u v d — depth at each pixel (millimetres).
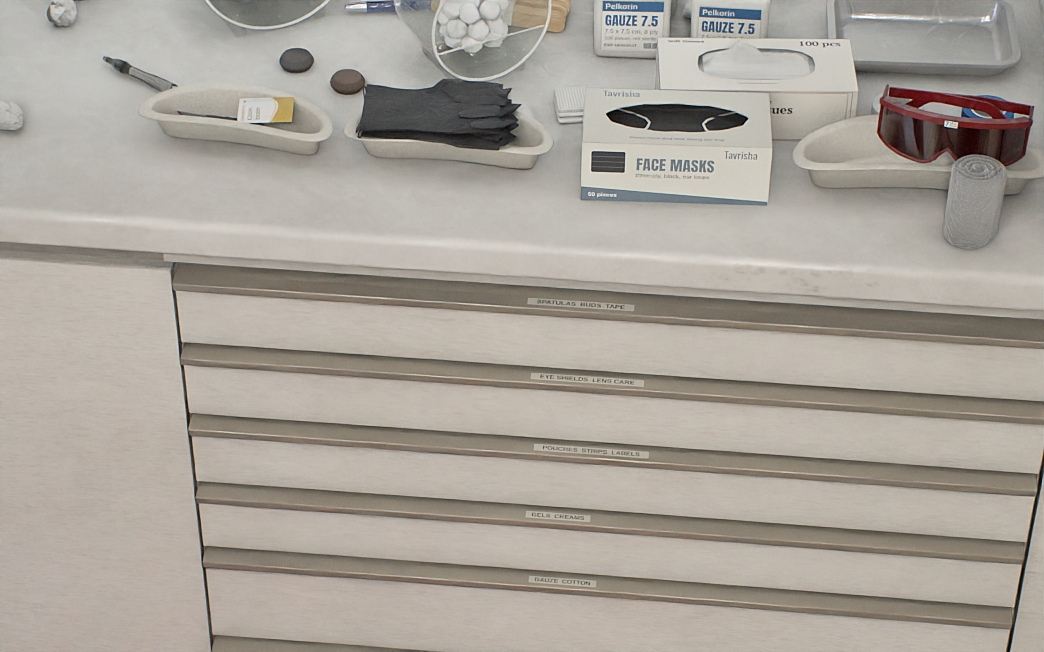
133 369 2459
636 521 2513
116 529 2606
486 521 2519
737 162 2299
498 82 2500
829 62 2420
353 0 2593
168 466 2540
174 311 2405
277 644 2691
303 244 2297
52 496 2584
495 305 2336
